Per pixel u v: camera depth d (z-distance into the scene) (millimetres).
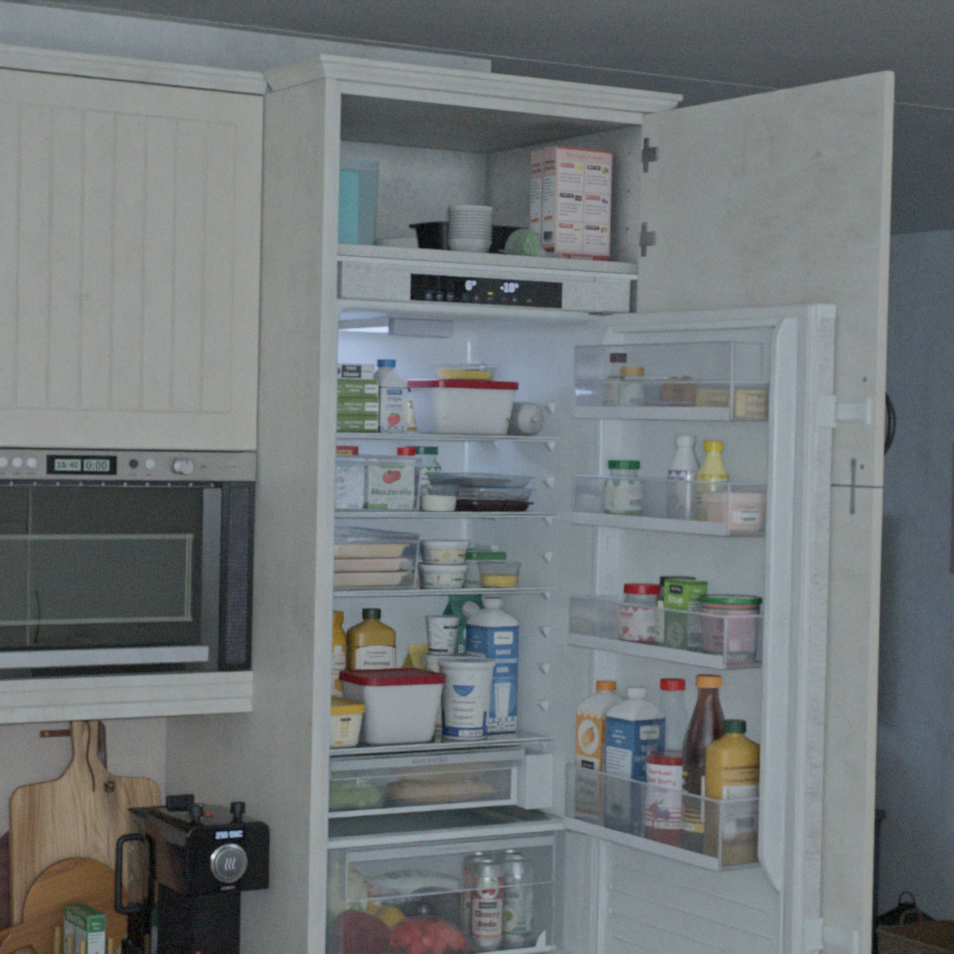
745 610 3364
